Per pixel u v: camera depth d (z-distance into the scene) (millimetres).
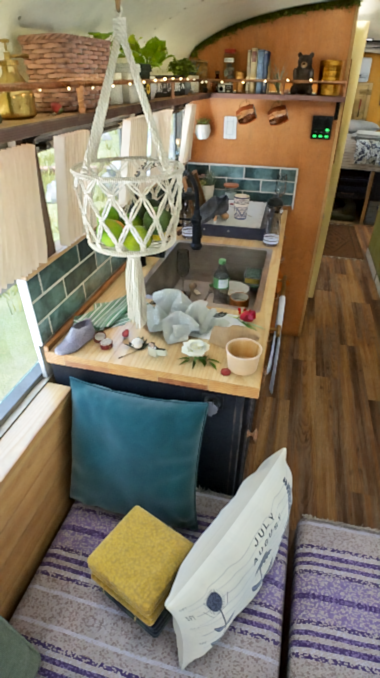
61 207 1066
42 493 1077
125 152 1388
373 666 847
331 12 1754
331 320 2986
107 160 965
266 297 1402
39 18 837
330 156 2107
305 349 2674
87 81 846
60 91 842
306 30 1819
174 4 1219
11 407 1067
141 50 1301
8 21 766
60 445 1143
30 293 1028
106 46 945
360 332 2849
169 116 1726
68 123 793
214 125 2168
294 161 2169
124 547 916
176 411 1042
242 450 1241
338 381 2396
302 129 2069
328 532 1128
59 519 1198
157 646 899
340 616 938
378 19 2333
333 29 1790
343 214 5001
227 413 1104
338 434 2043
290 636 946
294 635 925
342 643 888
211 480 1301
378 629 910
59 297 1172
